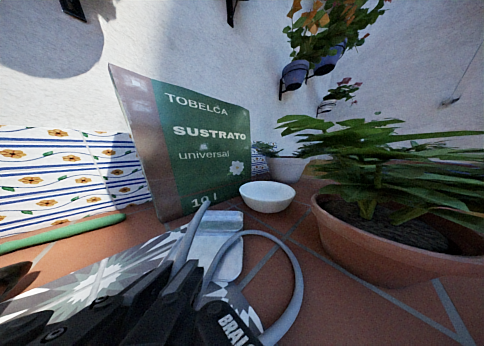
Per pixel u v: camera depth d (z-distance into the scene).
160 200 0.201
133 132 0.160
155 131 0.176
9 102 0.173
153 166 0.184
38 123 0.191
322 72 0.725
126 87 0.147
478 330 0.085
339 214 0.132
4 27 0.161
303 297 0.106
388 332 0.085
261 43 0.468
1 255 0.154
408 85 0.835
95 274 0.127
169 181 0.203
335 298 0.105
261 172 0.641
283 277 0.123
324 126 0.087
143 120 0.164
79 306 0.101
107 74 0.228
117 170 0.256
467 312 0.095
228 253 0.148
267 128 0.615
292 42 0.441
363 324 0.089
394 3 0.799
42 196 0.201
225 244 0.150
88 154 0.225
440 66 0.737
